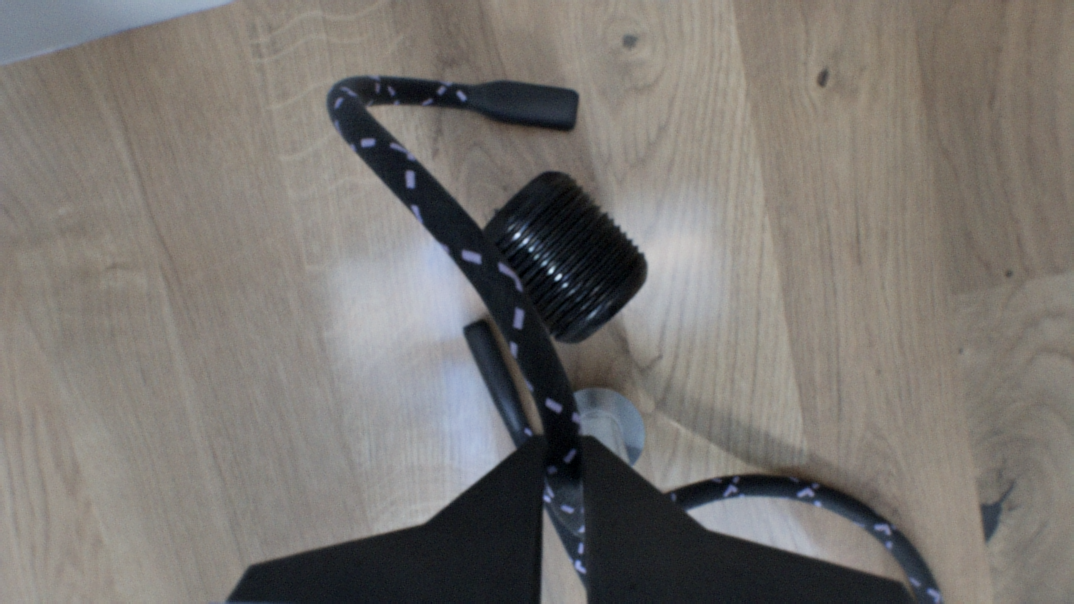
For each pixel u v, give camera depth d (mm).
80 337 220
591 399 193
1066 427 198
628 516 89
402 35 198
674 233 200
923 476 203
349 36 200
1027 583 205
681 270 201
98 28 200
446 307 208
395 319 210
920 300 196
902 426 202
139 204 212
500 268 101
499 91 181
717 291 201
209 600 229
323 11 199
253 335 215
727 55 192
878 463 204
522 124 188
